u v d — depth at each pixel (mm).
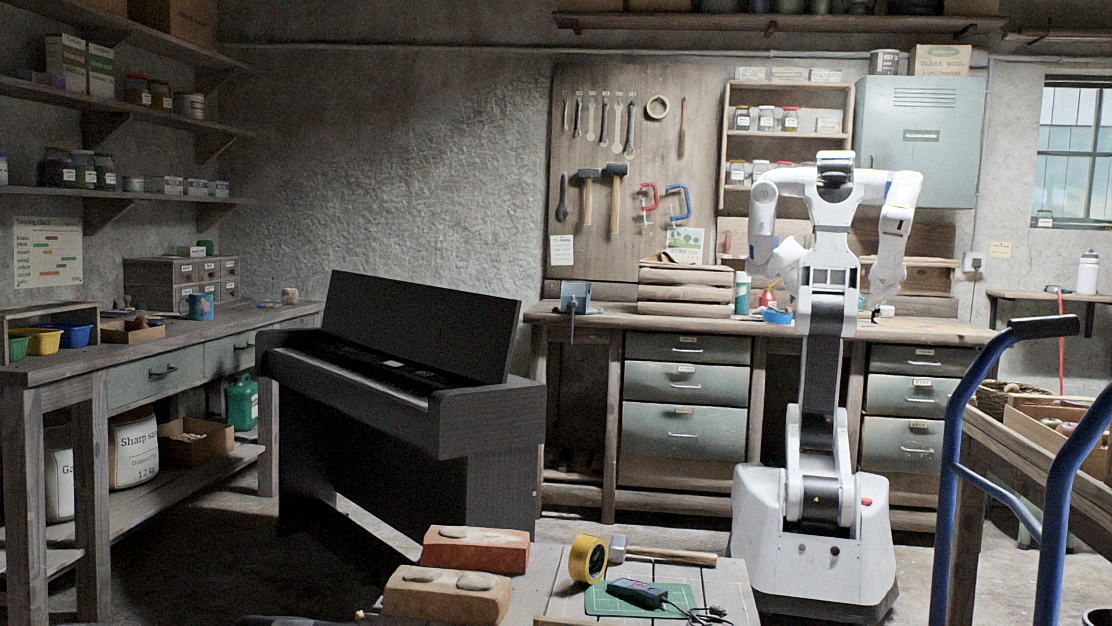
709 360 3537
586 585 1974
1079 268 3799
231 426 3718
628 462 3645
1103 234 3921
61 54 2967
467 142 4208
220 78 4088
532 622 1792
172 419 3895
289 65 4268
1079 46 3848
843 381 3847
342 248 4338
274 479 3873
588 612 1839
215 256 4024
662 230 4112
